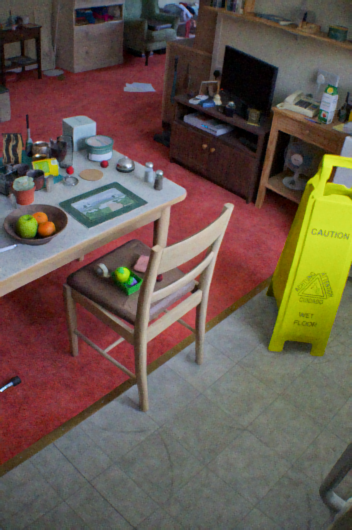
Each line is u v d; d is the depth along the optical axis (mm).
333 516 1608
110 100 4769
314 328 2188
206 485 1701
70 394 1984
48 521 1520
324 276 2063
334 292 2094
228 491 1685
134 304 1786
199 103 3342
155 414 1944
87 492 1634
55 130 4088
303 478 1742
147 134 4150
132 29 5669
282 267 2353
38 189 1856
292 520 1595
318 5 2770
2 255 1534
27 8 5048
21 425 1832
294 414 1990
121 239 2895
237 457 1808
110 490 1651
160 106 4730
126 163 2023
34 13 5124
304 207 2068
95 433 1843
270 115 3210
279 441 1877
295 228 2181
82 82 5185
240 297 2571
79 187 1914
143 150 3887
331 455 1830
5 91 4019
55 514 1546
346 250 1998
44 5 5186
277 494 1683
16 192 1735
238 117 3189
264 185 3201
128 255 2017
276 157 3328
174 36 5885
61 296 2458
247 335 2349
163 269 1515
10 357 2106
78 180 1939
